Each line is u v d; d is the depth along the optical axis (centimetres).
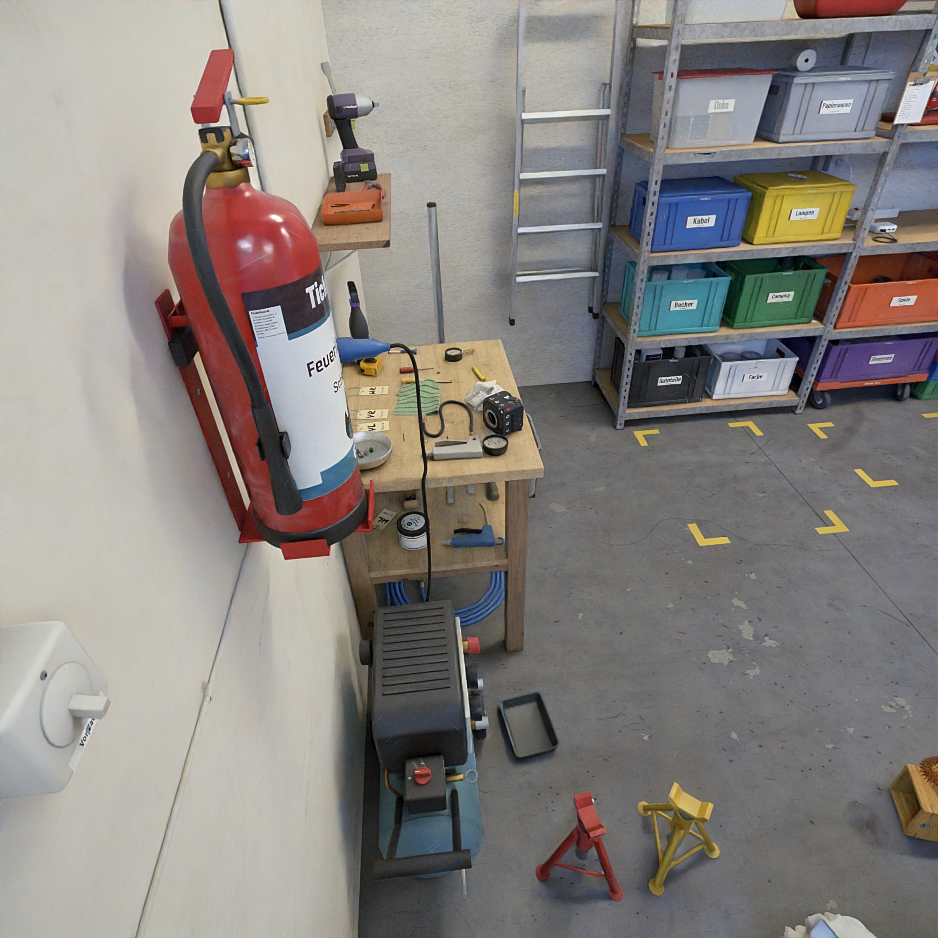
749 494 263.4
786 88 228.7
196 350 67.6
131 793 49.8
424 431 164.0
